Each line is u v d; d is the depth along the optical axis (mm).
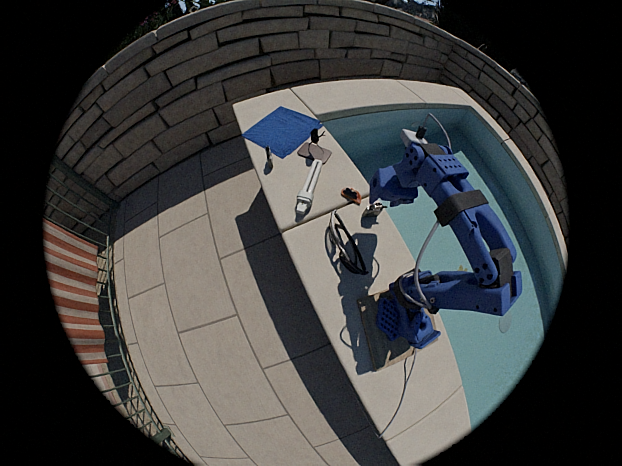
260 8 440
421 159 152
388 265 349
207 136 1118
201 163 1117
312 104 552
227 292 807
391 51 881
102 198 810
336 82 634
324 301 325
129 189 1001
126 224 940
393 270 345
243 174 1066
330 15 595
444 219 132
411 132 223
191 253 877
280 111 524
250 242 905
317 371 670
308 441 492
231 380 634
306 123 501
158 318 726
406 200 239
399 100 600
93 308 477
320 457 432
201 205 986
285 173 431
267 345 719
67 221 661
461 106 708
